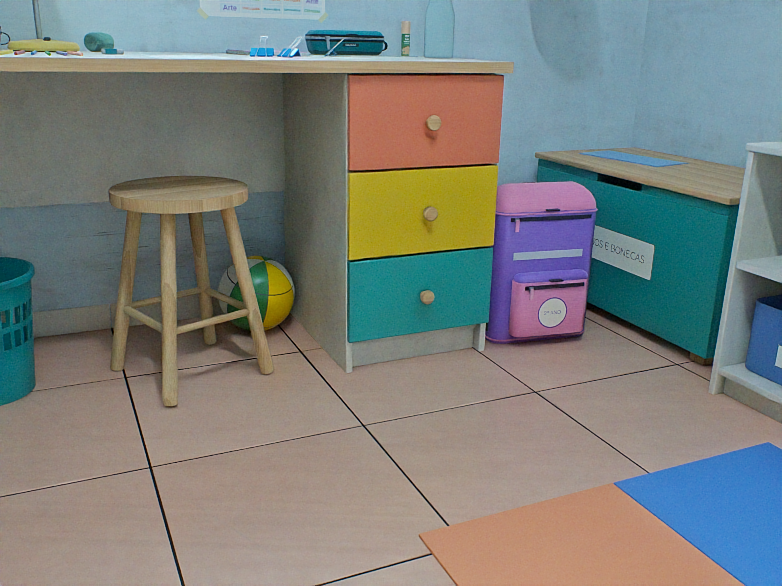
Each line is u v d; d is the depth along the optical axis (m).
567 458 1.498
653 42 2.528
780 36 2.099
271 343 2.029
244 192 1.689
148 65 1.439
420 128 1.726
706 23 2.322
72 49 1.702
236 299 1.997
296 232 2.100
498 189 1.990
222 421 1.613
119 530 1.253
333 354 1.925
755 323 1.713
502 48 2.358
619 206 2.133
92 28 1.880
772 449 1.536
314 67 1.569
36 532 1.244
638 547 1.228
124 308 1.780
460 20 2.273
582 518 1.300
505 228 1.952
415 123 1.717
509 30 2.349
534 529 1.267
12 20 1.806
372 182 1.716
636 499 1.357
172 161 2.004
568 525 1.280
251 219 2.188
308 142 1.918
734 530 1.277
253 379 1.815
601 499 1.355
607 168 2.155
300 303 2.142
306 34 2.002
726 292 1.714
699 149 2.401
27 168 1.868
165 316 1.634
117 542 1.223
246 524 1.274
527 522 1.285
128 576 1.147
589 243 2.033
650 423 1.644
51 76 1.831
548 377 1.858
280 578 1.149
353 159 1.681
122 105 1.914
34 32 1.832
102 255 2.048
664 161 2.285
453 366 1.909
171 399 1.658
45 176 1.890
